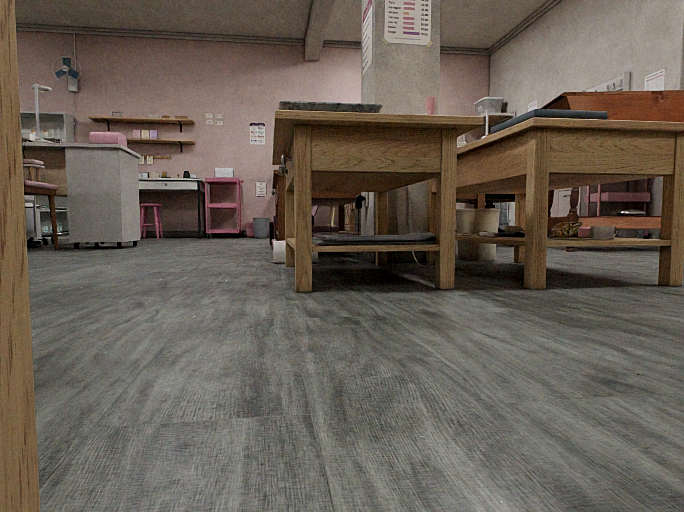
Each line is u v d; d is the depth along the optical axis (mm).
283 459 351
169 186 5922
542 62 5662
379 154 1229
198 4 5516
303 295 1167
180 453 360
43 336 740
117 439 384
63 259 2413
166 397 477
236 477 326
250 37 6443
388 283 1403
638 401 464
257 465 342
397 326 809
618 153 1282
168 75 6376
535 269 1266
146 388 504
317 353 640
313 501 297
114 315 912
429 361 601
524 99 6068
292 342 700
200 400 469
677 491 308
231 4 5517
